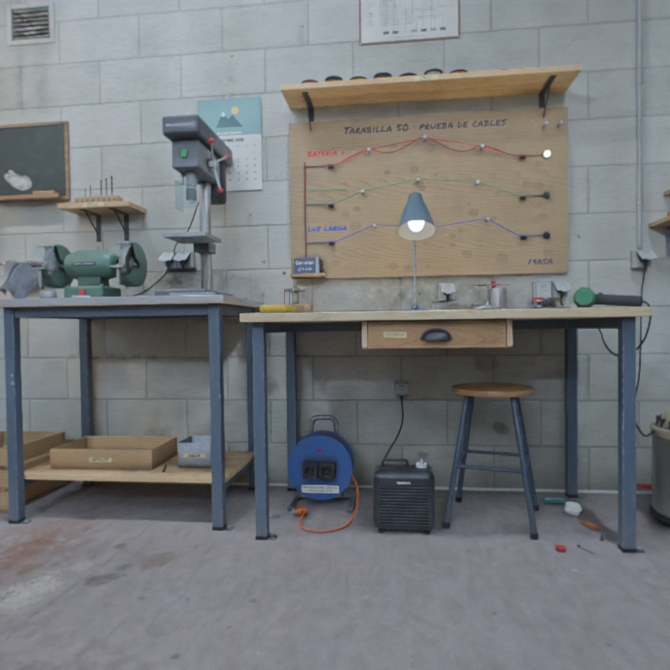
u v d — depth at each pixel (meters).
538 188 2.234
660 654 1.155
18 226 2.538
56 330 2.528
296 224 2.357
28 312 1.969
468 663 1.133
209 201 2.212
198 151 2.010
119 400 2.499
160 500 2.240
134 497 2.285
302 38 2.359
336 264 2.341
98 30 2.469
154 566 1.617
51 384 2.537
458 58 2.283
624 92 2.208
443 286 2.242
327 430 2.387
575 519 1.959
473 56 2.275
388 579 1.514
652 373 2.221
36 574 1.574
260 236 2.402
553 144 2.223
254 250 2.407
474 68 2.276
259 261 2.405
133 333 2.483
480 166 2.259
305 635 1.244
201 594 1.442
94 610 1.367
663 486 1.840
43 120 2.511
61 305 1.902
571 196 2.242
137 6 2.444
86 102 2.484
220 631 1.265
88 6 2.472
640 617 1.301
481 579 1.506
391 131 2.300
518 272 2.251
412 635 1.238
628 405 1.657
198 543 1.786
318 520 1.984
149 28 2.440
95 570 1.595
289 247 2.388
